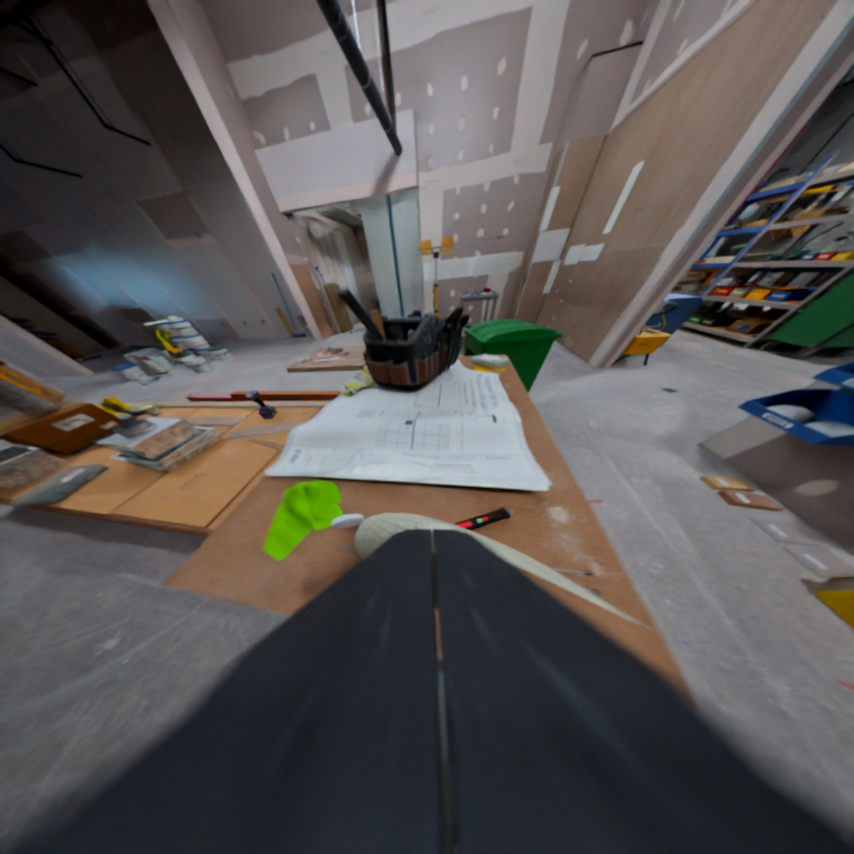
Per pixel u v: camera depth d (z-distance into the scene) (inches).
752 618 28.09
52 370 166.18
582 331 102.27
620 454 52.70
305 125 109.83
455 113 101.32
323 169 117.24
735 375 77.76
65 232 173.41
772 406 37.22
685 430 57.35
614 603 10.26
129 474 48.19
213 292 197.80
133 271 191.86
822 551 32.75
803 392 35.59
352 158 112.74
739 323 101.14
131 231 166.61
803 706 22.56
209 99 94.81
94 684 28.77
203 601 35.46
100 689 28.34
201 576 13.00
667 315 87.02
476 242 137.97
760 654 25.62
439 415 23.63
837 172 74.82
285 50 94.31
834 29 36.69
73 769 23.57
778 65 43.09
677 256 60.74
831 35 36.96
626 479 46.81
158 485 44.41
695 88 58.42
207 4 88.53
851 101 140.02
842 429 30.86
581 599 10.49
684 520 38.78
